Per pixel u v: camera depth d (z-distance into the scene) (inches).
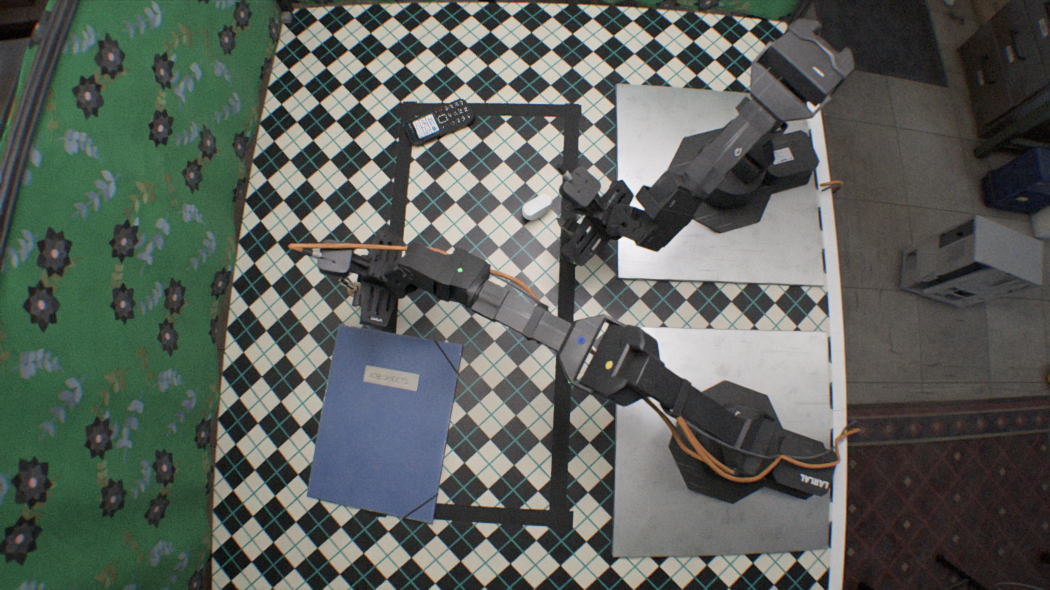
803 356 38.90
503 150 42.68
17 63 45.90
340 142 42.99
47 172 22.04
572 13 45.24
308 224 41.64
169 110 31.64
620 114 42.79
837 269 40.73
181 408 34.38
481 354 39.58
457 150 42.72
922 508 65.16
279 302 40.44
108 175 26.47
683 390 28.15
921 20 80.71
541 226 41.42
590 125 43.06
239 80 40.31
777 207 41.19
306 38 45.11
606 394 26.76
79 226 24.90
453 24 45.11
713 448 34.59
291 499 37.56
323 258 30.84
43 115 21.33
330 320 40.14
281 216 41.80
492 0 51.89
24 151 19.51
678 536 36.51
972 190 74.50
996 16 68.54
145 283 31.15
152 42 29.26
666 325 39.88
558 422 38.58
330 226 41.59
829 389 38.79
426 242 41.25
